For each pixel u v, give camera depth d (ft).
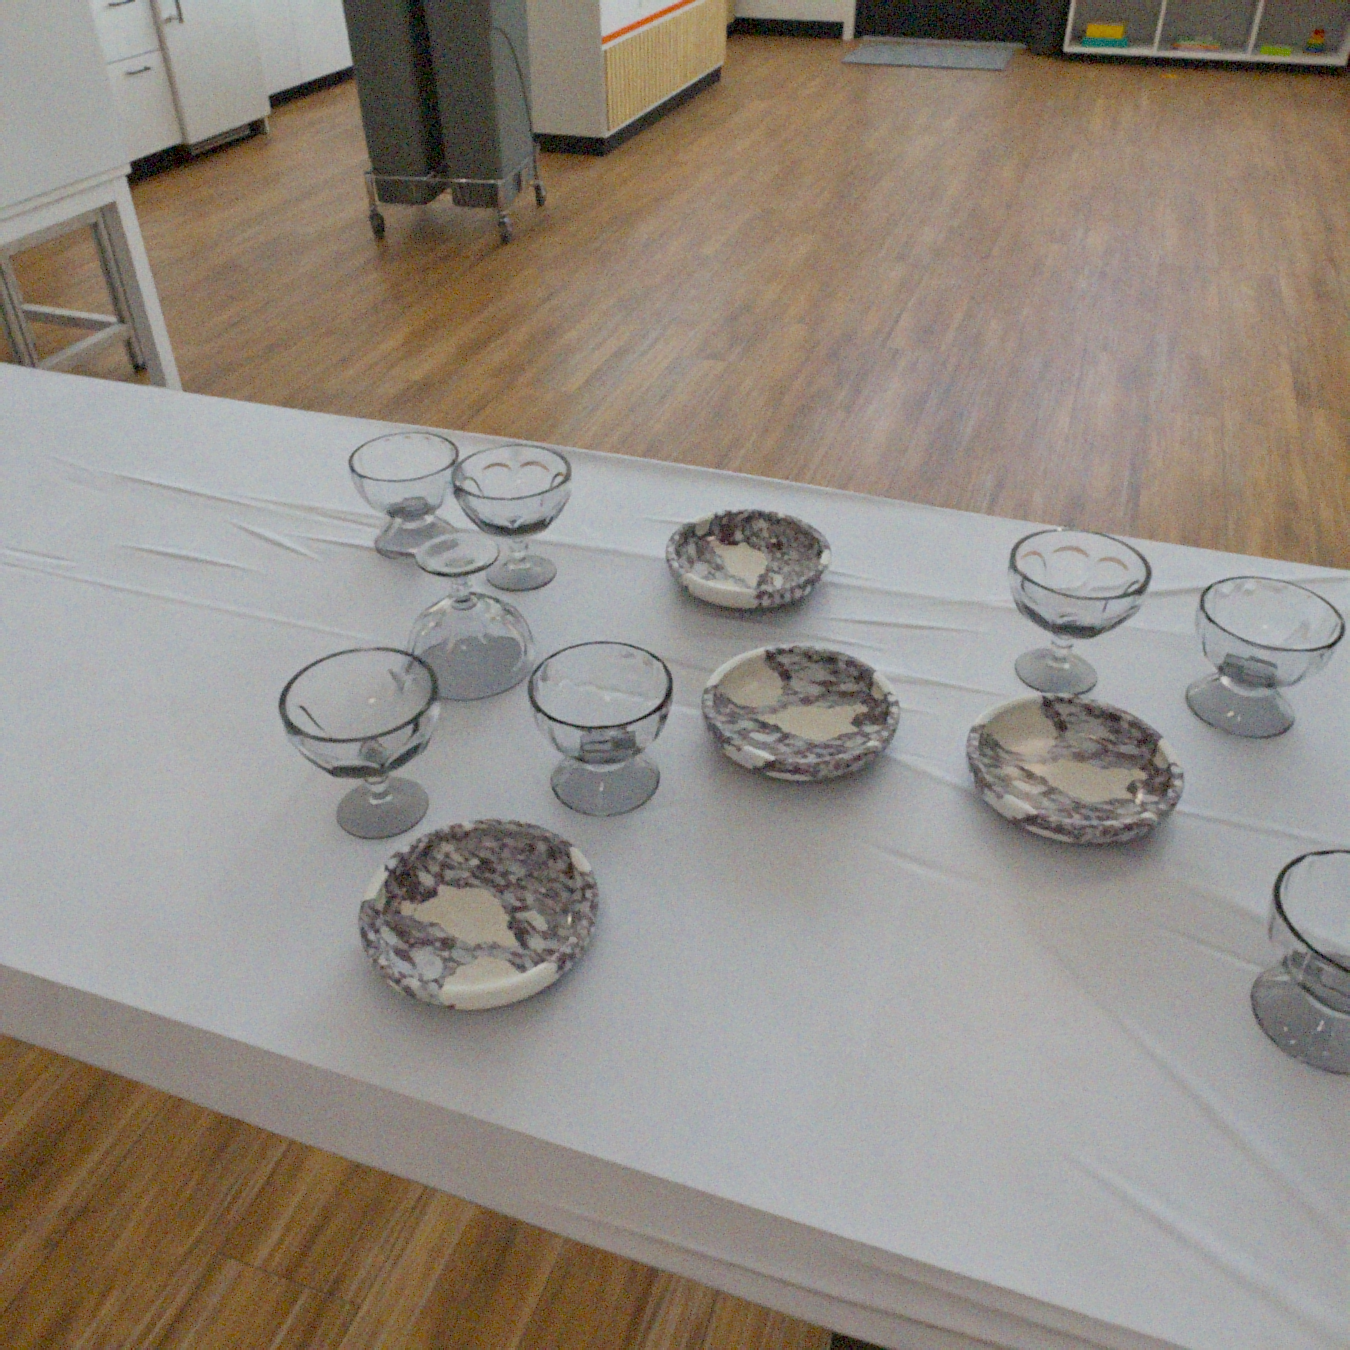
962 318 12.138
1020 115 19.092
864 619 3.454
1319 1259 1.971
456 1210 4.679
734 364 11.267
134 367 11.274
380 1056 2.303
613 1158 2.127
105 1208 4.701
